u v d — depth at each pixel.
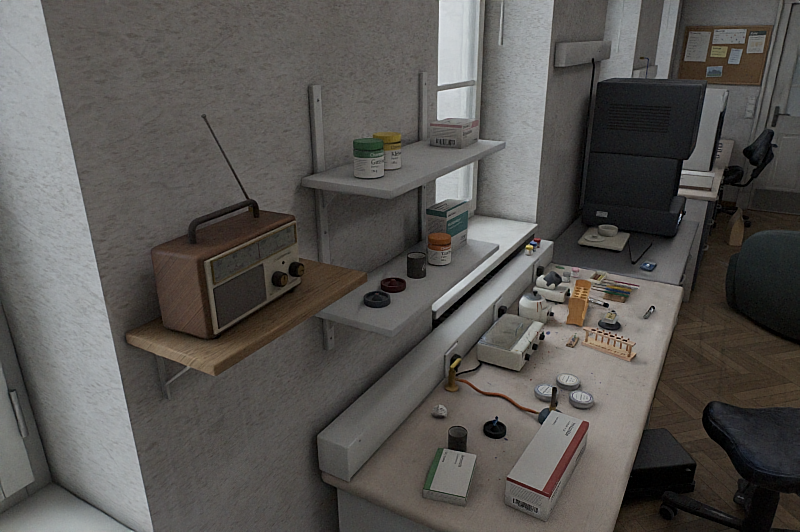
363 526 1.473
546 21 2.502
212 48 0.968
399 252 1.668
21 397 1.118
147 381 0.975
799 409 2.103
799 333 3.605
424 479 1.424
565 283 2.540
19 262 0.974
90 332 0.930
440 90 2.374
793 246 3.493
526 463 1.358
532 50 2.570
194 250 0.853
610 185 3.200
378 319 1.262
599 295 2.422
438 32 2.247
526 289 2.483
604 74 4.435
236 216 1.013
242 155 1.070
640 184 3.120
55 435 1.127
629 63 4.325
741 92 6.169
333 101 1.276
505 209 2.879
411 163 1.336
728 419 2.027
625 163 3.124
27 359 1.080
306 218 1.268
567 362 1.928
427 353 1.783
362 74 1.352
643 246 3.035
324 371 1.439
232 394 1.163
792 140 6.084
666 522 2.341
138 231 0.908
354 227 1.440
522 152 2.742
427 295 1.377
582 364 1.916
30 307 1.007
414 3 1.495
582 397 1.709
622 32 4.282
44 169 0.845
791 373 3.360
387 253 1.608
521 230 2.722
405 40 1.489
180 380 1.038
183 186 0.967
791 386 3.237
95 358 0.949
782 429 1.977
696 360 3.500
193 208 0.993
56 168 0.828
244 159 1.076
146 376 0.971
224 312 0.886
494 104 2.736
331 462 1.423
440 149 1.498
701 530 2.302
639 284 2.525
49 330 0.999
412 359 1.750
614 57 4.363
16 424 1.094
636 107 3.009
